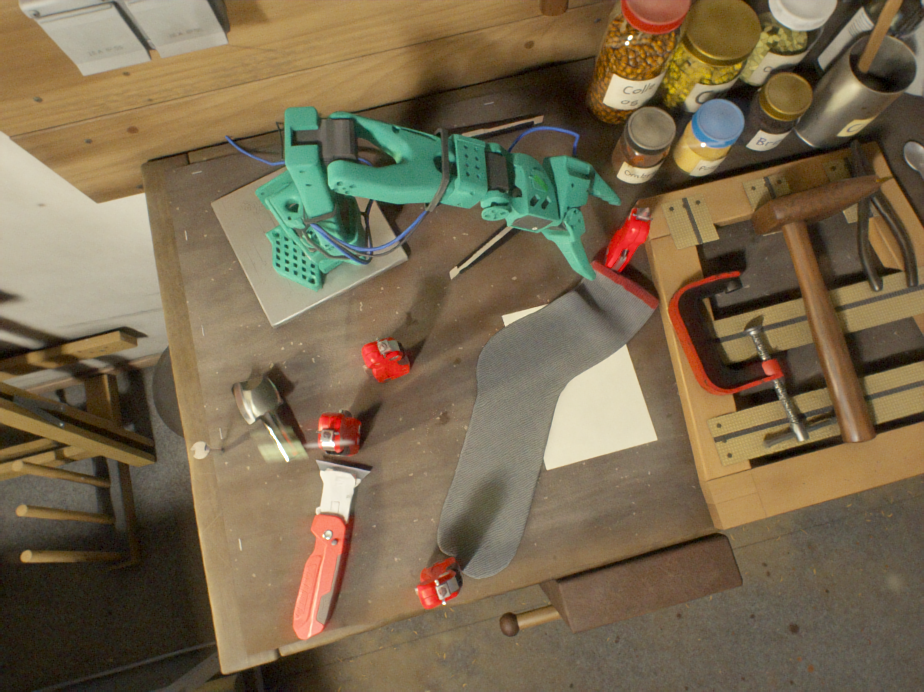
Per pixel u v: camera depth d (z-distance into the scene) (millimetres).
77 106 616
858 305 649
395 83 711
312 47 623
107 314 1193
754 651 1406
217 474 634
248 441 641
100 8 456
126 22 474
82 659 1402
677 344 642
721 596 1432
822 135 694
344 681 1392
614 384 654
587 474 634
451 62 701
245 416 627
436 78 722
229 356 662
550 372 653
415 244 690
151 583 1439
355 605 606
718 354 622
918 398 627
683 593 611
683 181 708
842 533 1464
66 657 1403
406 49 661
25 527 1467
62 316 1147
